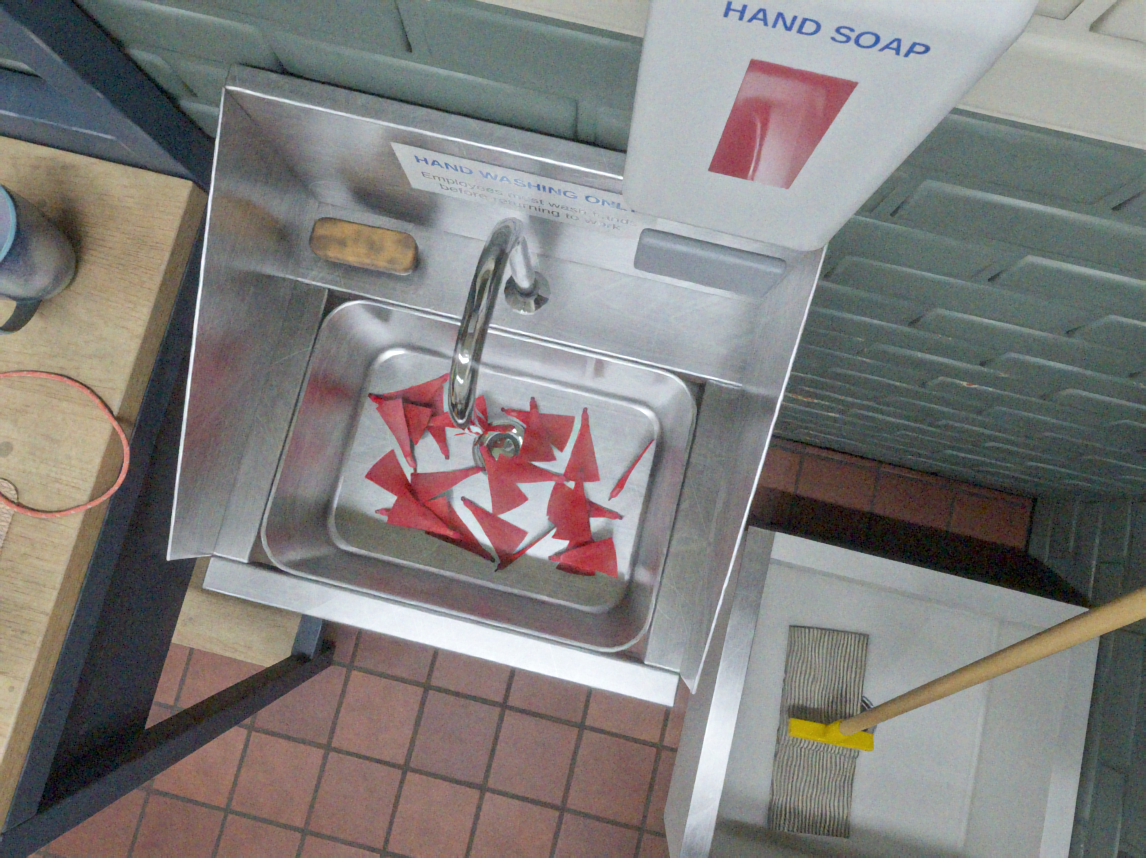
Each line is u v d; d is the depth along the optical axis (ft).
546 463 2.601
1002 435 3.469
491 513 2.573
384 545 2.564
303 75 1.711
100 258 2.124
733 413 2.192
